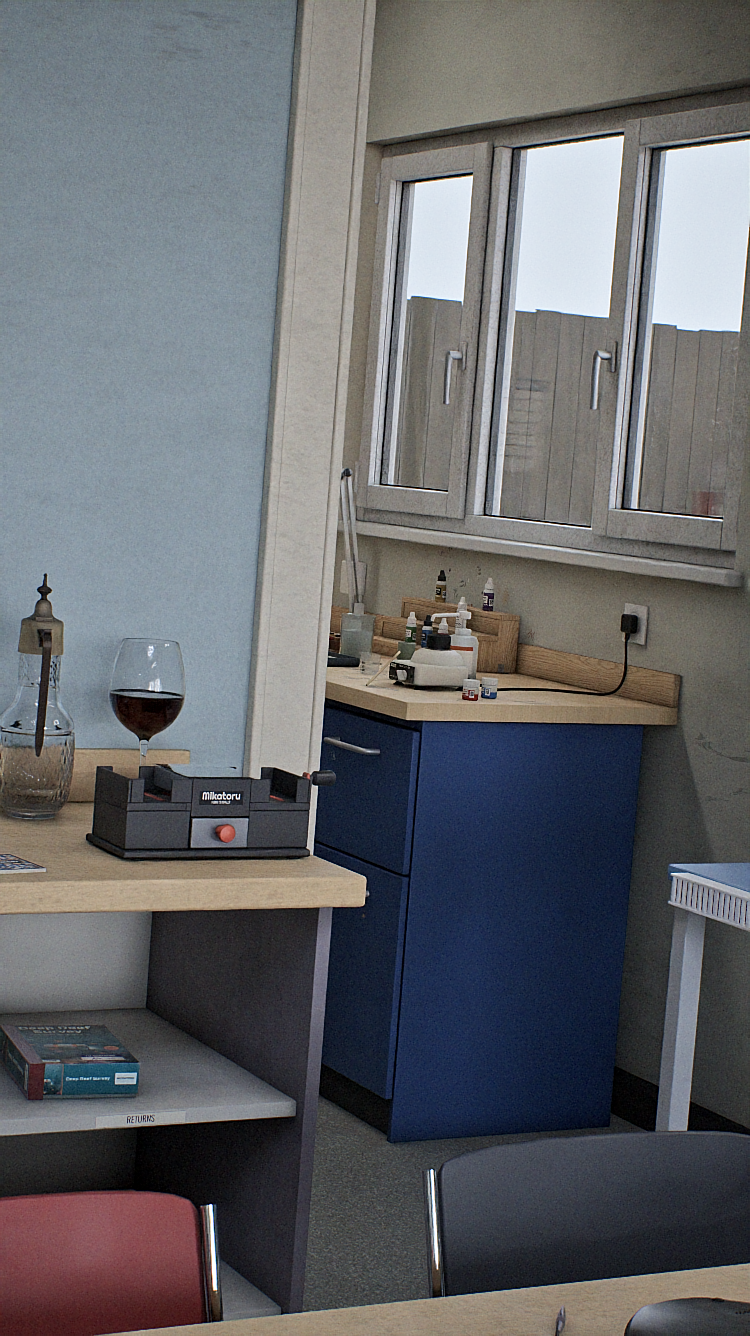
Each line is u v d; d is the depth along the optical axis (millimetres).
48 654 2943
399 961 4877
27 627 2997
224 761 3301
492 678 5012
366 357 6514
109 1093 2806
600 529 5446
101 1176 3266
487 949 4967
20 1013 3182
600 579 5381
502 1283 2118
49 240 3102
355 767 5048
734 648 4938
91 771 3186
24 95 3065
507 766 4939
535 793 4978
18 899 2597
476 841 4925
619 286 5403
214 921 3077
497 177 5929
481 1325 1794
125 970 3248
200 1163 3096
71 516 3158
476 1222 2117
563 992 5066
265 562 3268
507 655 5634
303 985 2849
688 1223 2213
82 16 3088
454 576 5957
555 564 5548
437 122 6089
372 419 6432
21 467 3119
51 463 3137
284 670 3307
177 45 3152
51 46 3074
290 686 3314
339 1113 5105
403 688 5076
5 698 3145
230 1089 2887
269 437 3265
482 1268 2111
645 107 5369
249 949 2983
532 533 5745
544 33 5648
